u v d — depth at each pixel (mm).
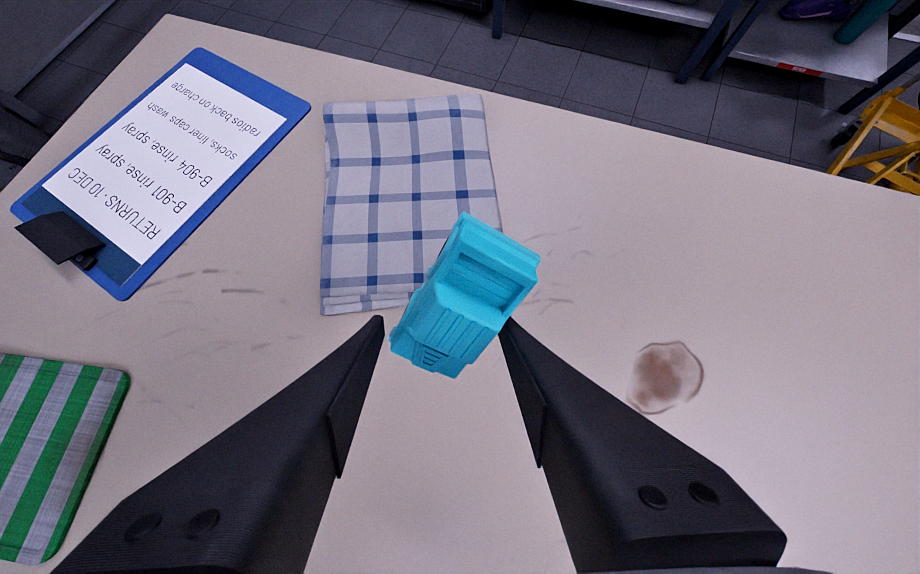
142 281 344
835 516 253
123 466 290
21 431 299
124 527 51
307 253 348
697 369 292
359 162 372
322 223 358
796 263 319
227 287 340
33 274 357
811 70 1172
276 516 56
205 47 460
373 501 272
